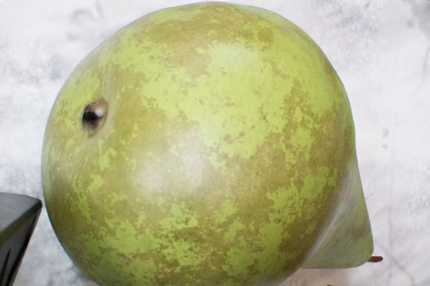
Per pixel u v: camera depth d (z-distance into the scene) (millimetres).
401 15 218
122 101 122
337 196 134
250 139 121
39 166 160
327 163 130
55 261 161
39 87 161
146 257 123
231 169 120
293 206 125
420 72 221
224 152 119
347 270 203
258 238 123
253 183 121
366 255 185
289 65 127
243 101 121
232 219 121
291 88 125
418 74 220
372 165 209
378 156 210
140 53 125
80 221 126
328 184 130
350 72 206
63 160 128
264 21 132
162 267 123
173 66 122
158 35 126
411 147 217
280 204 123
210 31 126
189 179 119
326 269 199
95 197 122
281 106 124
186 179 118
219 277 125
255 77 123
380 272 209
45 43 162
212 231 121
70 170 126
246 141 120
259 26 130
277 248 126
